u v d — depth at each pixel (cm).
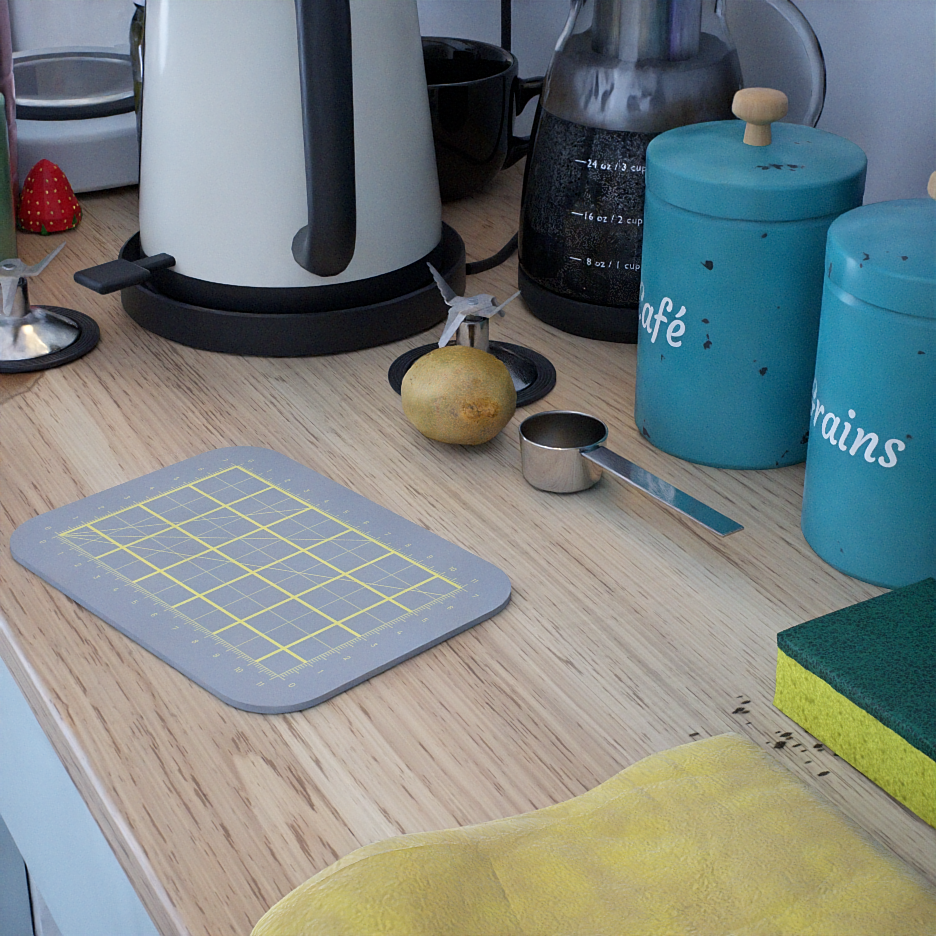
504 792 62.3
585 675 68.4
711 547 76.7
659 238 80.4
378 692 67.4
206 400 88.9
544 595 73.3
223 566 74.5
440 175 110.3
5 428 86.2
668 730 65.4
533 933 54.1
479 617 71.3
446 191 111.6
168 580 73.5
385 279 94.3
